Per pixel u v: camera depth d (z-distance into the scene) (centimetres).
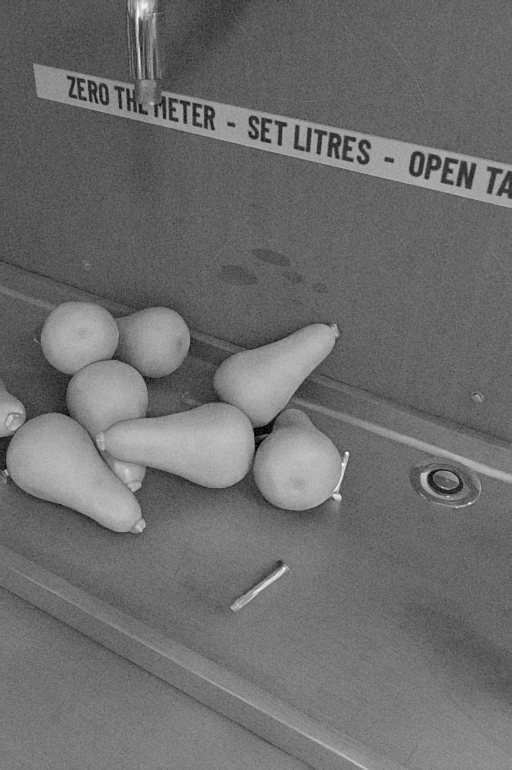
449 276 57.3
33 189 75.6
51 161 72.3
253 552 54.6
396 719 44.7
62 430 55.1
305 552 54.8
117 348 70.2
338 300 63.7
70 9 62.2
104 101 65.3
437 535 56.7
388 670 47.3
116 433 55.5
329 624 49.9
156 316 68.1
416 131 52.8
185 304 73.1
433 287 58.5
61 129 69.6
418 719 44.7
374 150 55.0
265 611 50.5
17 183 76.4
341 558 54.5
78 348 62.4
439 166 53.2
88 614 46.7
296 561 54.1
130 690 46.2
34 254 80.8
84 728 44.1
